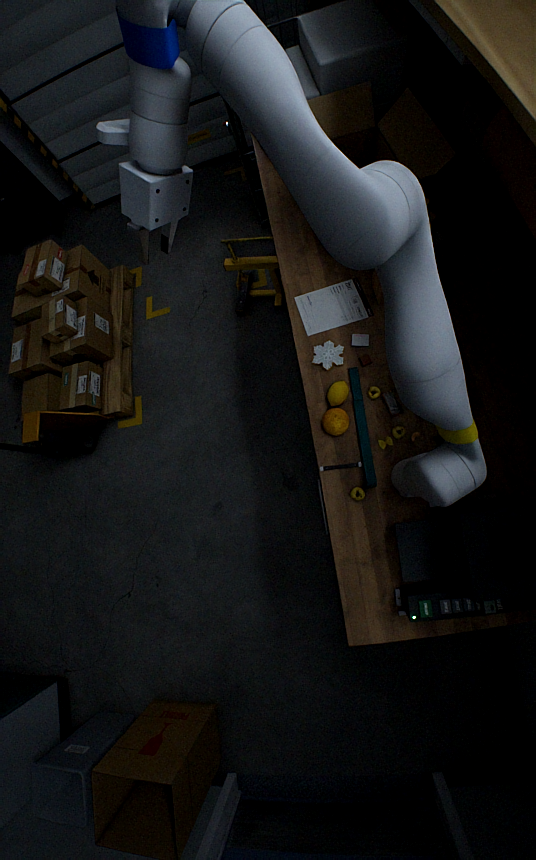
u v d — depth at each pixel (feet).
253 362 6.326
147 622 5.480
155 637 5.379
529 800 3.267
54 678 5.527
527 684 3.616
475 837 3.013
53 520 6.457
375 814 3.770
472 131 2.618
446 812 3.361
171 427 6.365
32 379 6.298
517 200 1.546
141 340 7.092
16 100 5.938
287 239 3.350
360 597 2.353
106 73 5.858
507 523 1.804
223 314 6.770
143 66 0.884
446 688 4.242
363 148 3.029
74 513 6.381
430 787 3.921
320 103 2.688
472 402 2.532
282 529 5.418
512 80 1.108
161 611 5.481
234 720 4.743
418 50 2.646
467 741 3.986
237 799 4.262
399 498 2.480
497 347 2.591
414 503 2.445
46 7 4.754
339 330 2.951
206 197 7.877
